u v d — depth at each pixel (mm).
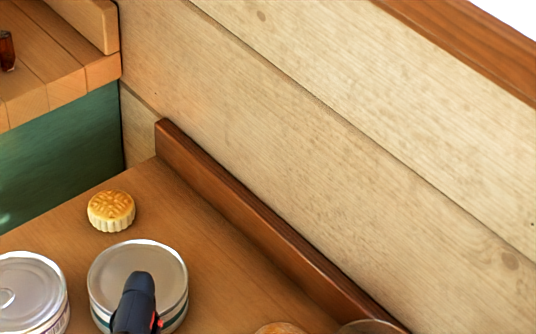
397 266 728
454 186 632
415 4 523
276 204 831
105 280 786
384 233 721
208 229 878
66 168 990
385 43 620
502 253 624
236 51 767
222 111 831
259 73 756
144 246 814
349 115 688
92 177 1028
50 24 950
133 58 920
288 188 802
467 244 649
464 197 629
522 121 557
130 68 935
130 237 865
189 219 885
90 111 962
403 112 638
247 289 830
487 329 675
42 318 755
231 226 882
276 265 849
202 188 895
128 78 949
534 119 549
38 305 764
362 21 628
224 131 844
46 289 777
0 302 764
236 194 851
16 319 753
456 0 501
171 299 776
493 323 666
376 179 697
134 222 879
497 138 580
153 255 808
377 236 730
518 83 491
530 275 613
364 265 764
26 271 788
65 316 782
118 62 933
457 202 637
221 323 803
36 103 889
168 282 788
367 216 728
